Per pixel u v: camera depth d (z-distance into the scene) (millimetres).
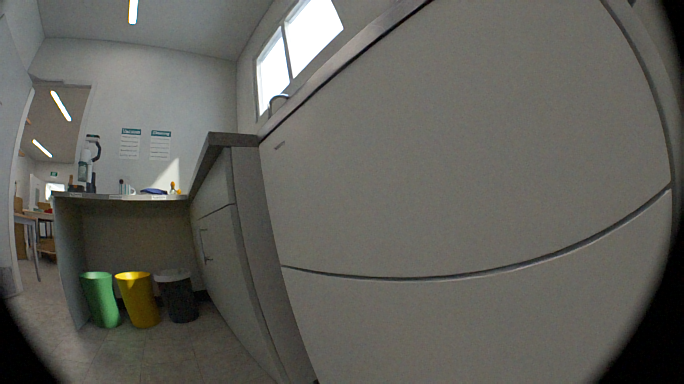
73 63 864
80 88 956
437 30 168
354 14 939
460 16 149
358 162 239
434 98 174
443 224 159
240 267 379
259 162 518
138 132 1357
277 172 379
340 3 1022
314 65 1160
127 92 1351
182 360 394
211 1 1518
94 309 351
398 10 197
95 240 757
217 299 736
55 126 1521
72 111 1614
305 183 312
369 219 221
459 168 154
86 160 769
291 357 318
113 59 1265
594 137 61
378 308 193
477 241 132
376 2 835
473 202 141
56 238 334
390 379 150
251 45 2066
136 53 1489
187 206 1420
